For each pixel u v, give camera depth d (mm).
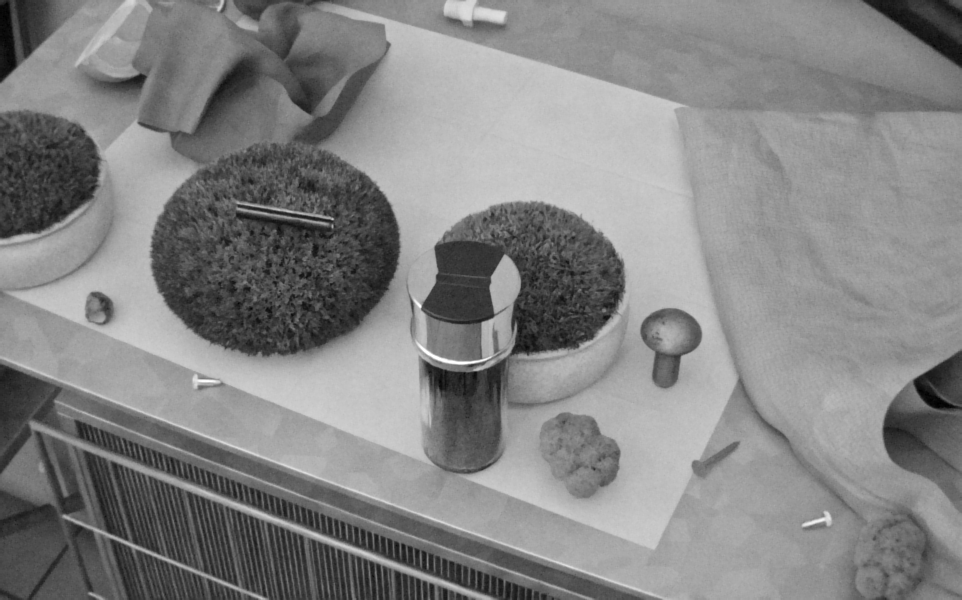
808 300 808
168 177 903
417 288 673
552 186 898
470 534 719
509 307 669
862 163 910
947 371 757
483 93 963
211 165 804
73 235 820
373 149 922
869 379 721
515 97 960
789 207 868
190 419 767
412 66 983
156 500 1050
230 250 766
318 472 744
